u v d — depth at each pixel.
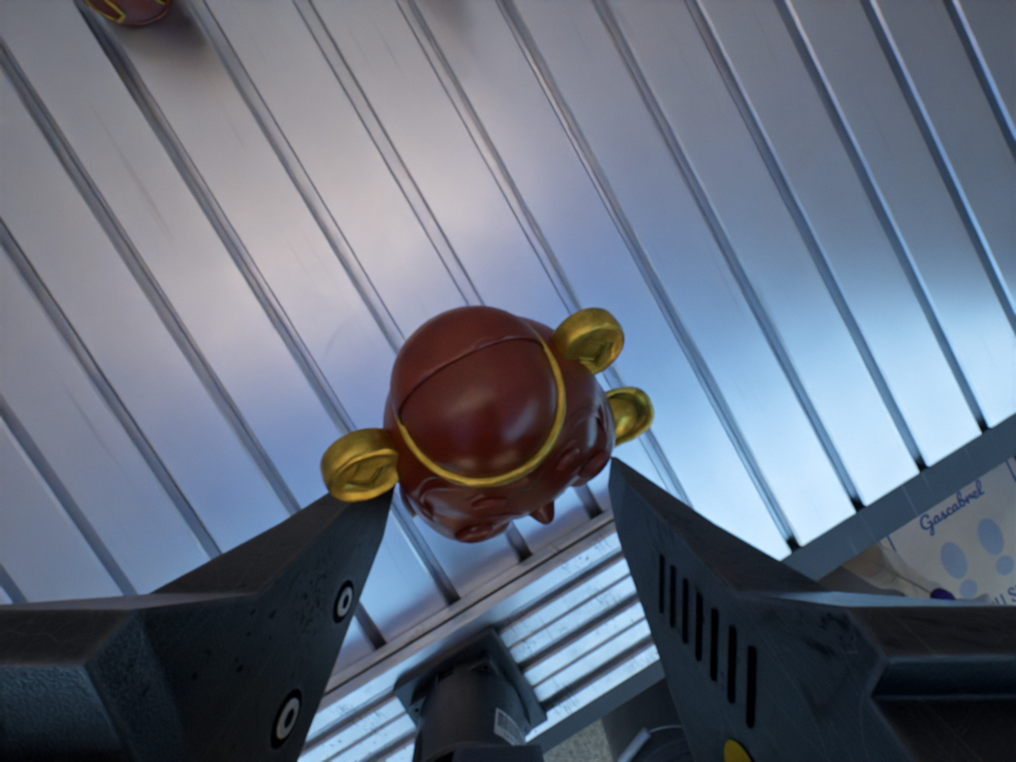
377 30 0.277
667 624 0.090
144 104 0.274
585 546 0.274
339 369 0.284
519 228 0.290
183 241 0.273
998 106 0.319
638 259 0.310
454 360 0.073
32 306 0.267
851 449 0.318
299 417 0.283
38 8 0.260
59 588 0.275
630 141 0.294
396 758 0.267
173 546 0.280
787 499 0.315
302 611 0.078
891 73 0.308
